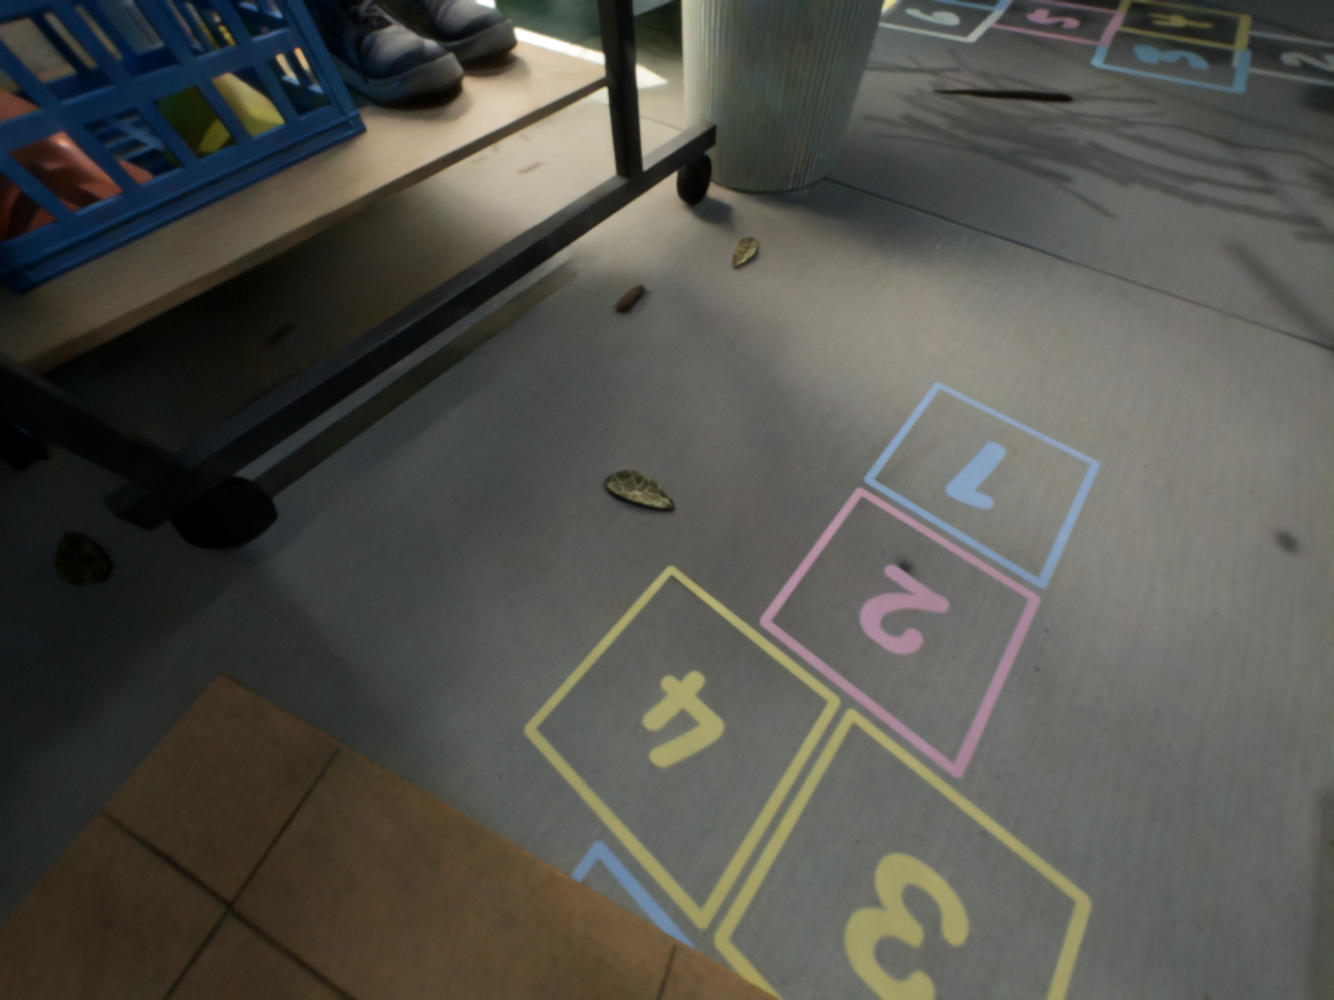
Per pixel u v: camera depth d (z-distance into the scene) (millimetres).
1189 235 736
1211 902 325
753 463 519
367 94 516
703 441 536
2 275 336
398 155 455
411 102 518
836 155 820
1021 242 731
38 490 510
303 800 356
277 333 637
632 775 367
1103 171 840
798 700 394
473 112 504
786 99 691
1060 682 400
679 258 717
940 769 368
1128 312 643
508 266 549
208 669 412
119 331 340
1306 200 784
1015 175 835
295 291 684
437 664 412
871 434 539
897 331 628
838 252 721
